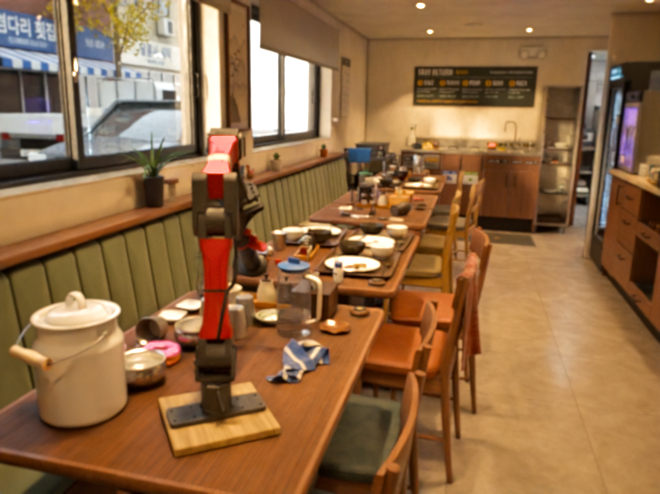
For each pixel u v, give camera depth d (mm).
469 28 6315
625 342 3608
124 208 2451
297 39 4379
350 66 6531
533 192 6682
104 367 1148
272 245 2716
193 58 3222
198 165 3084
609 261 4779
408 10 5250
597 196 5469
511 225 6889
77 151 2336
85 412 1140
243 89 3582
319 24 4945
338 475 1526
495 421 2659
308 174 4756
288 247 2683
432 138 7416
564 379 3091
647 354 3434
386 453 1584
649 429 2615
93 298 2069
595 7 4935
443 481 2221
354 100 6875
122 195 2430
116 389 1184
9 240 1848
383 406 1825
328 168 5391
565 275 5076
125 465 1036
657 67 4663
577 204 9059
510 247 6092
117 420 1184
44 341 1119
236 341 1594
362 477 1512
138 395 1287
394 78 7402
